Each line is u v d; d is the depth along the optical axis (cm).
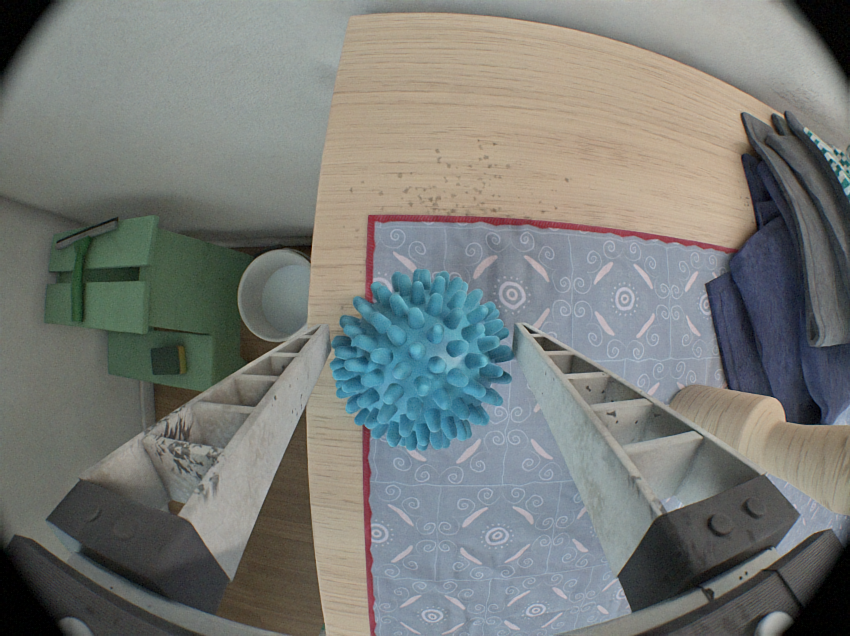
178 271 59.2
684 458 5.4
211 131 35.0
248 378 8.2
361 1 18.8
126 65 19.2
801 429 7.7
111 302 47.1
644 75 17.9
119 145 32.6
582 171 17.5
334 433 16.8
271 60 24.5
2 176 26.4
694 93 17.8
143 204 55.6
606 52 18.0
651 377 16.6
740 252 15.6
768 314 15.0
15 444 35.6
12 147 21.5
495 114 17.7
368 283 17.1
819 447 6.1
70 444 54.0
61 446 50.6
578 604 15.7
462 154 17.6
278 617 86.5
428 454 16.6
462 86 17.9
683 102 17.7
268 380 8.1
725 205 17.2
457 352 10.4
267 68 25.5
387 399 10.1
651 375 16.6
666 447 5.2
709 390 14.2
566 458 7.3
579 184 17.4
